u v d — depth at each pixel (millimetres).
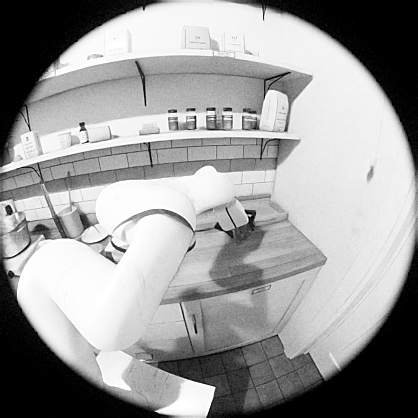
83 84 545
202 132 627
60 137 587
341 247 574
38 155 513
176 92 697
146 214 159
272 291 665
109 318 110
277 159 968
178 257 184
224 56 462
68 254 154
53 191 753
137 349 712
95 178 789
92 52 507
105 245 732
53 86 440
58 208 802
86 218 861
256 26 583
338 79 441
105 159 760
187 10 500
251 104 790
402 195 308
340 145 525
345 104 452
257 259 658
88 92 596
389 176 354
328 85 495
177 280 575
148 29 519
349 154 494
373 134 380
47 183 723
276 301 727
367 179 437
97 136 571
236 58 473
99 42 492
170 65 530
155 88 668
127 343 123
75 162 724
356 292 483
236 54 465
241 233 643
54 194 762
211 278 583
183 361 934
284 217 891
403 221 317
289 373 797
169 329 638
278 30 602
